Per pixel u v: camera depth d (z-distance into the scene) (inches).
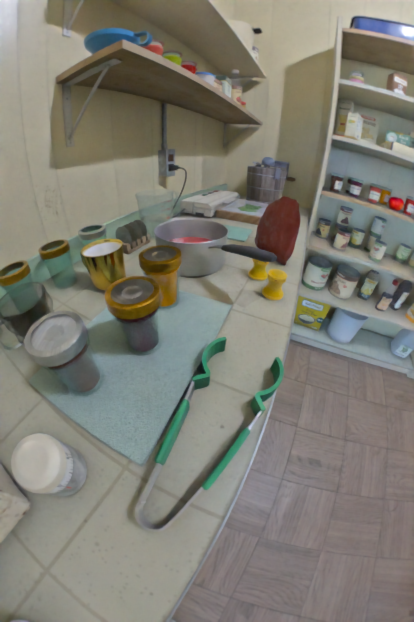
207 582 13.44
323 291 48.93
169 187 32.94
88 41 8.20
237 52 21.87
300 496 25.47
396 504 19.11
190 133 32.05
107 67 9.72
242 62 25.59
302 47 24.70
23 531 3.23
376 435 32.89
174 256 12.76
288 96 33.62
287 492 26.45
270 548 18.02
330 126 26.50
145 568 3.32
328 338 53.34
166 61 11.24
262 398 9.12
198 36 17.35
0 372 9.20
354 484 25.26
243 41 18.62
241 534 20.63
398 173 32.08
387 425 34.21
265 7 20.30
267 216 20.78
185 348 12.01
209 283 18.01
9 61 6.29
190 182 38.16
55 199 16.72
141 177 26.41
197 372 11.02
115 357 11.13
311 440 34.61
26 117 10.43
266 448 34.08
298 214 17.25
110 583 2.58
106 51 8.07
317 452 32.31
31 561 2.38
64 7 5.95
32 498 4.52
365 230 43.02
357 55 19.66
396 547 12.24
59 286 16.85
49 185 15.54
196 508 5.55
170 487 6.21
